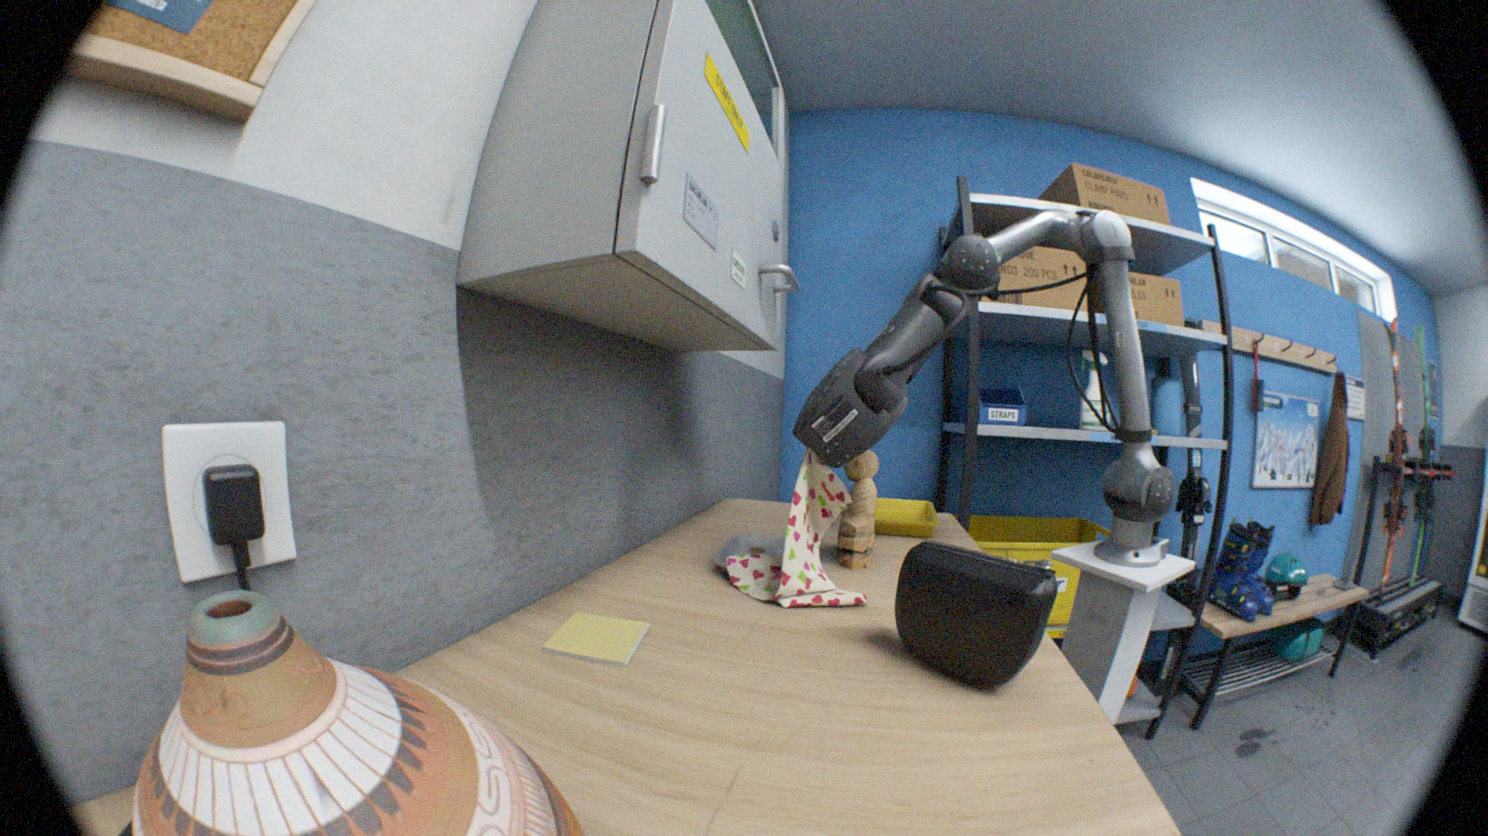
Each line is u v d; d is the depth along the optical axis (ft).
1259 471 3.417
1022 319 3.537
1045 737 0.651
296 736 0.165
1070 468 4.488
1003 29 2.862
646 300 1.223
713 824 0.527
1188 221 3.671
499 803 0.275
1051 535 4.444
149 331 0.236
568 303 1.240
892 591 1.575
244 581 0.399
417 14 0.556
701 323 1.556
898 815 0.528
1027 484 4.658
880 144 4.939
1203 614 3.122
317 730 0.186
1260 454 3.408
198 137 0.214
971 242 1.504
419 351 0.884
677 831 0.505
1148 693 3.263
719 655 1.109
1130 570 1.323
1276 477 3.279
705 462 2.906
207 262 0.329
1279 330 3.194
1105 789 0.446
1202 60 1.767
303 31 0.310
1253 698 2.504
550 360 1.390
